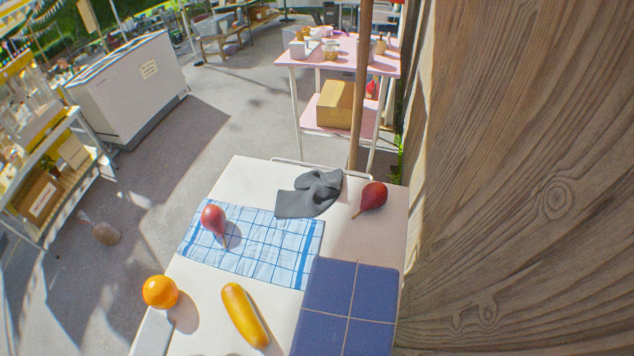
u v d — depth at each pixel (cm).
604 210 11.5
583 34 12.1
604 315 8.4
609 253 9.7
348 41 117.0
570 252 14.6
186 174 163.7
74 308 91.0
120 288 105.7
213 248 51.2
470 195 44.6
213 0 412.4
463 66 53.8
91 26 231.6
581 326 10.5
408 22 212.1
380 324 33.1
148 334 36.7
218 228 50.1
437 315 43.6
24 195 87.1
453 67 62.5
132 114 173.2
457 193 51.3
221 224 50.8
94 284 104.5
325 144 178.2
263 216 56.6
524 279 20.9
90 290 101.4
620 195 9.7
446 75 71.3
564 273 14.8
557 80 18.3
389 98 166.4
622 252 8.3
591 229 12.3
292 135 186.3
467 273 37.2
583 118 14.9
